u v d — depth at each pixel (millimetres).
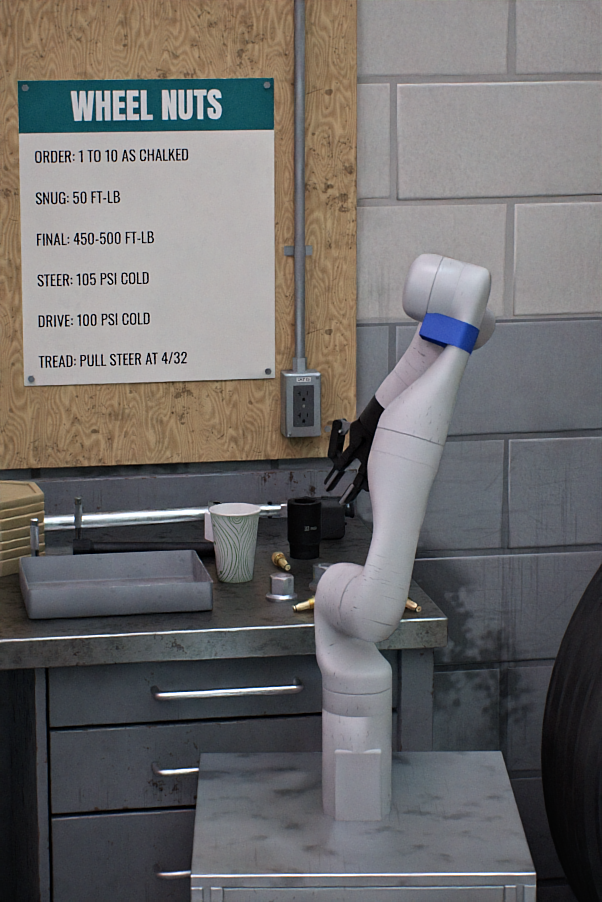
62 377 4192
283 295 4238
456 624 4420
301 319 4225
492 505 4395
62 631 3601
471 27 4239
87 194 4146
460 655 4432
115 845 3690
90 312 4181
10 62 4088
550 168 4305
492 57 4255
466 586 4411
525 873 3148
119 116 4133
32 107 4105
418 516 3301
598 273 4354
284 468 4315
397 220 4275
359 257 4274
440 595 4406
